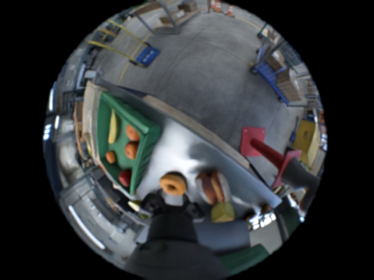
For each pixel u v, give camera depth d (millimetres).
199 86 891
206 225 232
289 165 212
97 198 954
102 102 176
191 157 235
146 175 312
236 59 613
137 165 181
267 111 723
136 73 987
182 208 129
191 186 270
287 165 229
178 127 218
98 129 214
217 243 140
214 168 229
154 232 52
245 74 665
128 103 234
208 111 963
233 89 795
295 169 149
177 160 249
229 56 625
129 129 189
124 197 1632
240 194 237
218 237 172
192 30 515
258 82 637
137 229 1031
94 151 277
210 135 864
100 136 240
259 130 832
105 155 316
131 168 309
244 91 758
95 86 143
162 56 821
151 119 230
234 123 923
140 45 750
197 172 246
